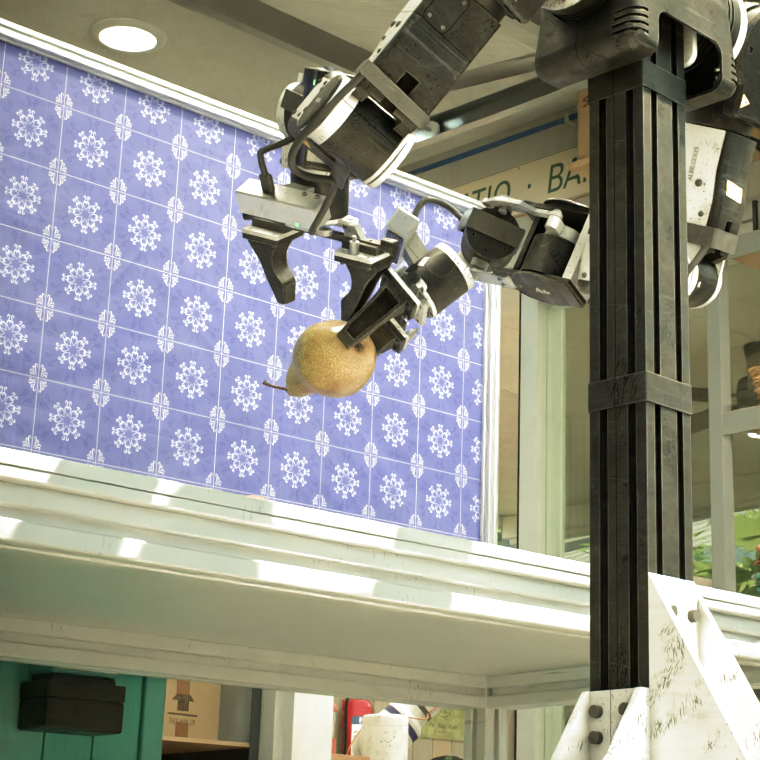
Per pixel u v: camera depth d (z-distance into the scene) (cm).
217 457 242.4
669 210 155.8
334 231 175.6
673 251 155.1
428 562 171.9
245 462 245.7
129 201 240.4
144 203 242.2
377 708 931.5
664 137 157.4
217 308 247.6
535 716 457.5
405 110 148.6
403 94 148.2
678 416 151.9
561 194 486.4
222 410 244.7
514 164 503.2
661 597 142.2
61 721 233.8
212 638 226.2
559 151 490.7
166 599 196.6
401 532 168.6
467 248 184.9
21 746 236.2
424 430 271.7
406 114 148.7
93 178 236.9
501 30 407.8
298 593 163.5
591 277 155.2
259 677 233.3
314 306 260.6
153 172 244.3
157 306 240.3
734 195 173.5
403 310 176.8
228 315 248.8
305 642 229.2
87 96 238.9
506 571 178.4
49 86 234.8
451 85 149.6
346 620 210.7
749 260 398.4
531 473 477.6
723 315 385.4
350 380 177.4
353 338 176.0
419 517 267.3
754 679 230.5
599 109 159.4
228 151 254.7
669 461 148.7
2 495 140.3
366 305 175.2
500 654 239.3
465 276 182.4
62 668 236.0
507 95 443.0
